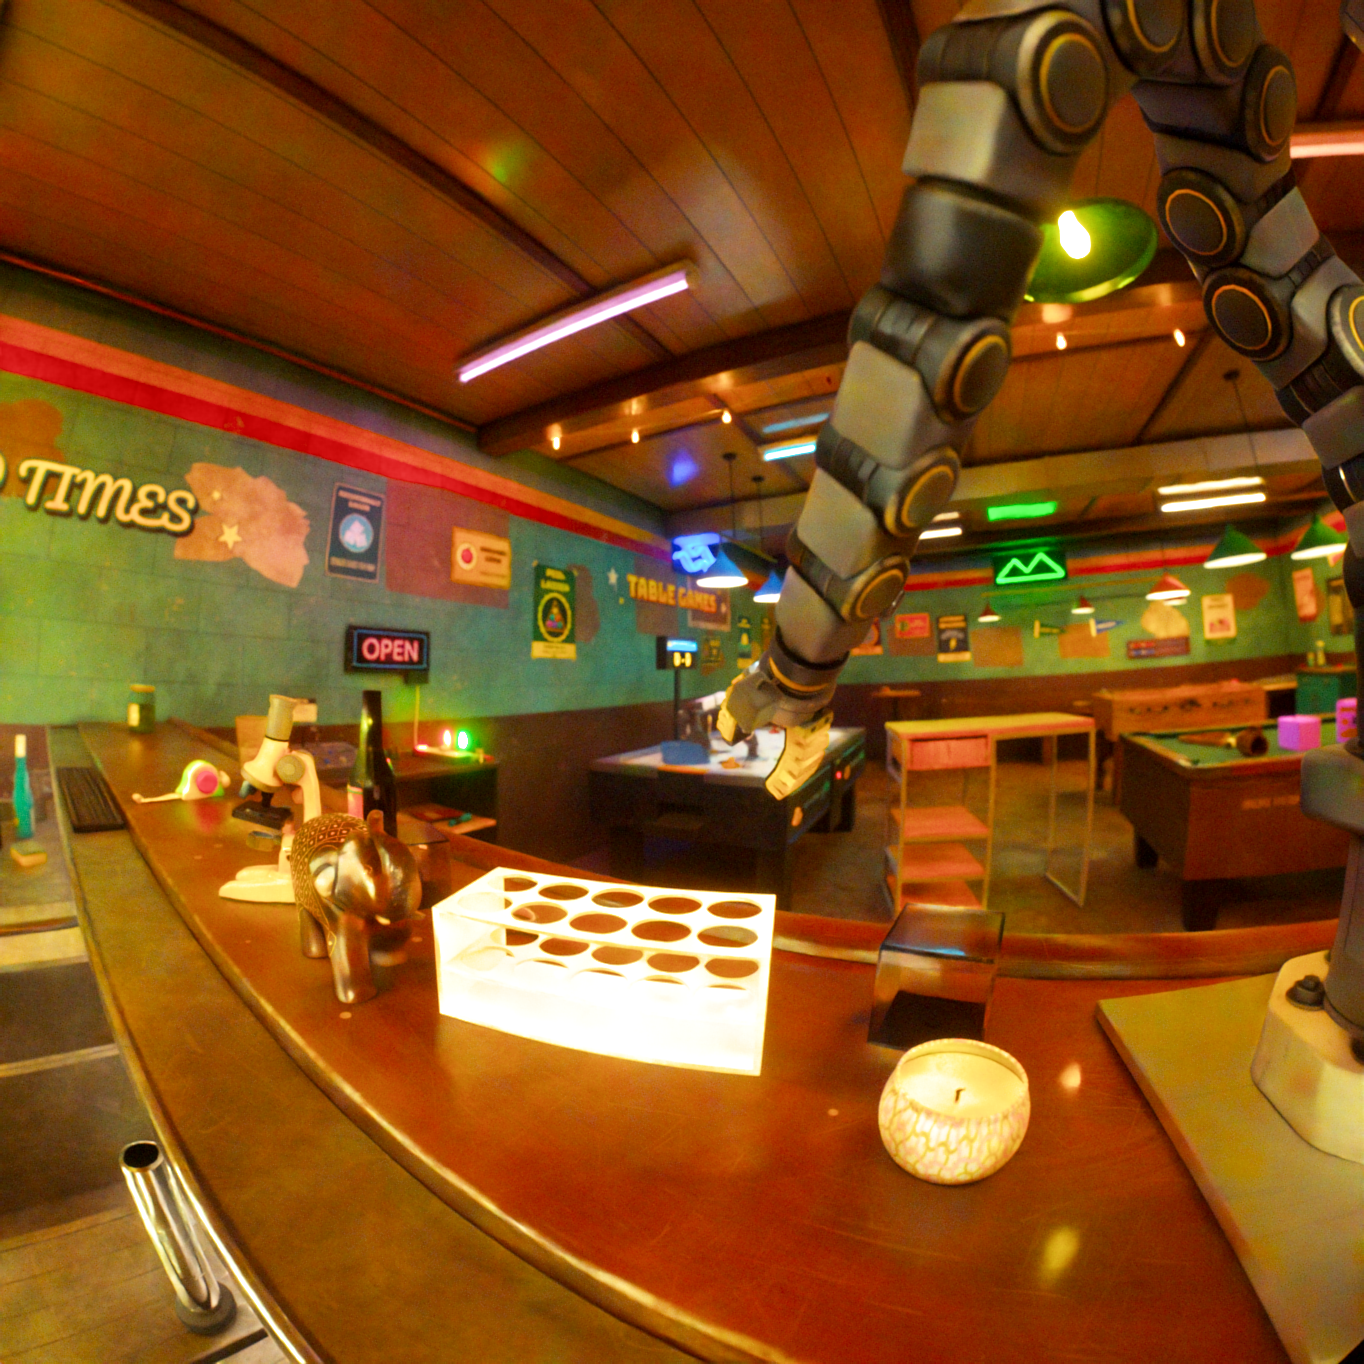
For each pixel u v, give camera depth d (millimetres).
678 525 4949
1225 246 150
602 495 4249
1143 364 2001
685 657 4078
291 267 1703
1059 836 2988
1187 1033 172
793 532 270
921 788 5004
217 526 1963
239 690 1983
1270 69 80
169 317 1771
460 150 1294
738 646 6182
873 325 192
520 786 3253
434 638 2858
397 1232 154
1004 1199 129
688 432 3350
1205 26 77
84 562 1515
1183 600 4504
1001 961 326
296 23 814
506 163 1358
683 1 856
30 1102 298
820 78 1025
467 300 2029
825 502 241
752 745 3137
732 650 6037
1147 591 5091
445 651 2910
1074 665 5564
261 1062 262
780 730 4523
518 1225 154
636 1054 287
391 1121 214
